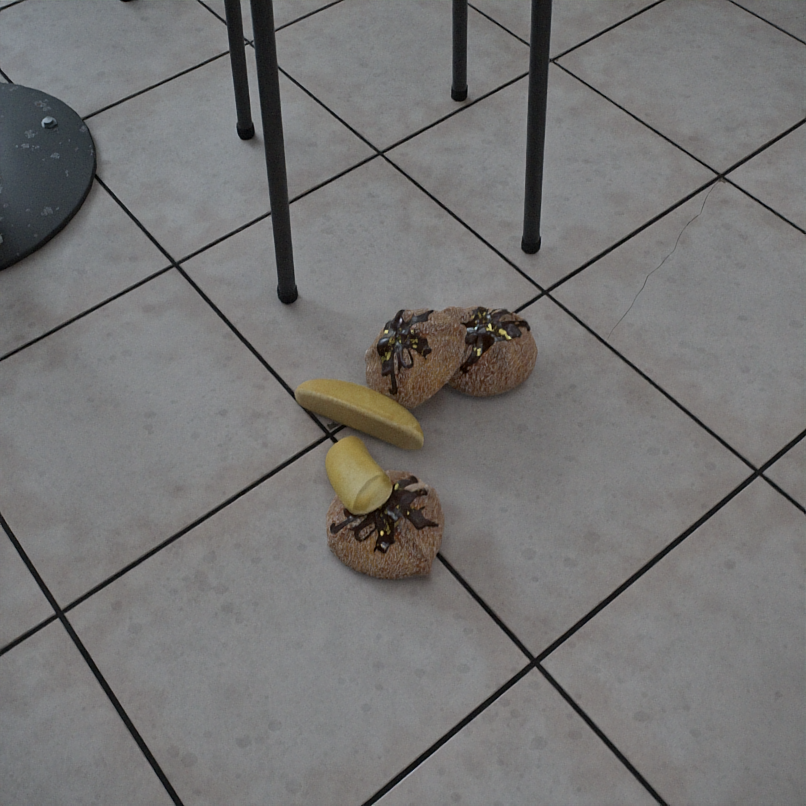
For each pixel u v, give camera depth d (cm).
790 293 104.7
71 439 94.5
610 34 132.4
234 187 115.2
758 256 107.9
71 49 131.5
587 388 97.5
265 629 82.9
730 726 77.8
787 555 86.6
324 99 124.7
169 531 88.5
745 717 78.2
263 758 76.6
